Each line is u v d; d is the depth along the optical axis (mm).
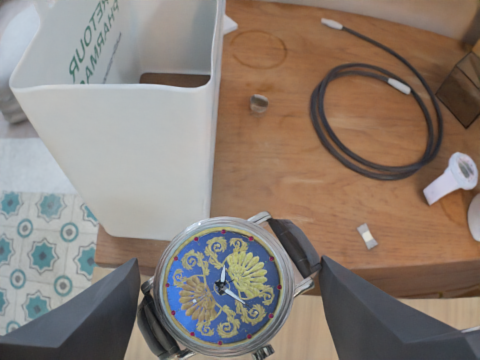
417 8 538
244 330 103
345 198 410
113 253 364
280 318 101
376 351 80
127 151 213
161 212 302
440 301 330
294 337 311
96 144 206
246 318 104
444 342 54
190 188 254
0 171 1307
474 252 391
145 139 201
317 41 519
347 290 98
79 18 233
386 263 380
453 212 413
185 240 115
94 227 1249
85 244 1220
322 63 499
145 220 322
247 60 489
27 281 1136
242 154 424
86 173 241
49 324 75
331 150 428
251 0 552
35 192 1284
